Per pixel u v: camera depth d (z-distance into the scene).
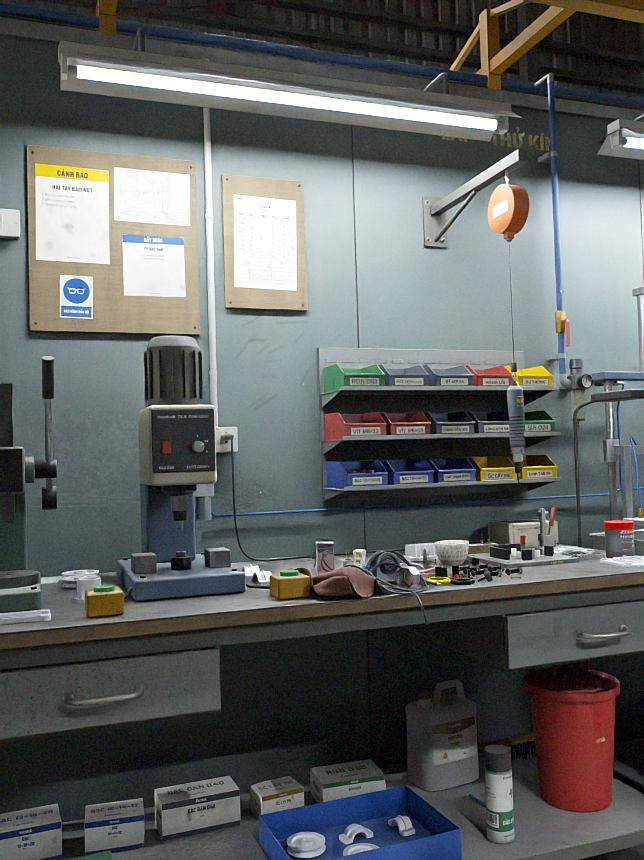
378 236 2.498
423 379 2.330
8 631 1.432
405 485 2.285
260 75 2.043
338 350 2.423
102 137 2.225
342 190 2.463
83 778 2.136
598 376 2.558
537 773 2.296
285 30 5.610
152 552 1.854
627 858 2.236
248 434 2.330
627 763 2.455
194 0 5.502
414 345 2.524
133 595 1.716
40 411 2.139
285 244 2.380
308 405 2.396
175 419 1.785
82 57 1.852
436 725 2.198
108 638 1.485
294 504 2.368
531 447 2.654
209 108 2.312
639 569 1.930
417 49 5.958
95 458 2.182
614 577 1.874
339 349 2.424
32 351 2.139
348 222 2.465
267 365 2.358
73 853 1.908
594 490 2.732
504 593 1.773
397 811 2.059
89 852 1.890
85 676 1.470
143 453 1.871
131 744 2.182
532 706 2.132
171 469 1.777
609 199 2.806
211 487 2.064
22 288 2.137
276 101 2.082
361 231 2.479
